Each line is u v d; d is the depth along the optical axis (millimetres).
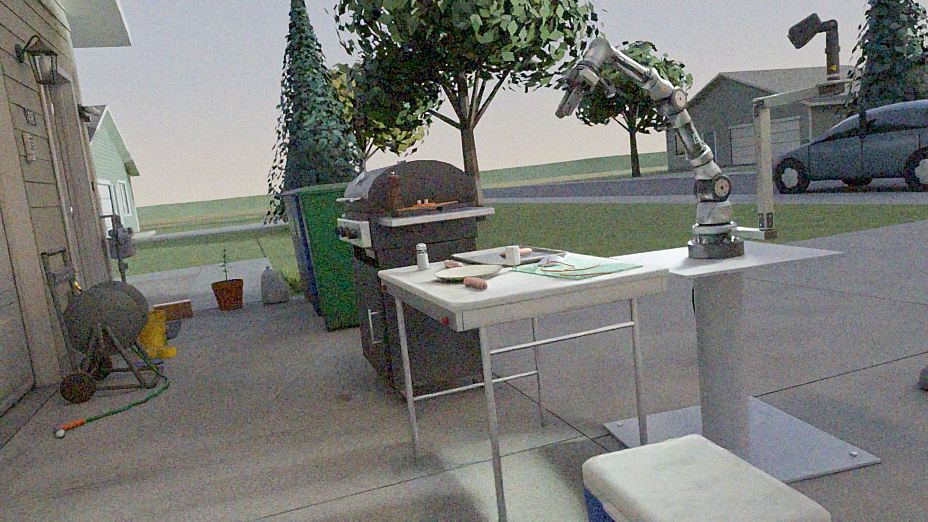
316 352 4015
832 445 2057
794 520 1101
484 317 1527
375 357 3063
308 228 4382
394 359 2806
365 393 3110
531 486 2021
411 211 2585
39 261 3851
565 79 1783
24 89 4056
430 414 2738
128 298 3547
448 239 2838
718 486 1237
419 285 1819
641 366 1732
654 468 1336
